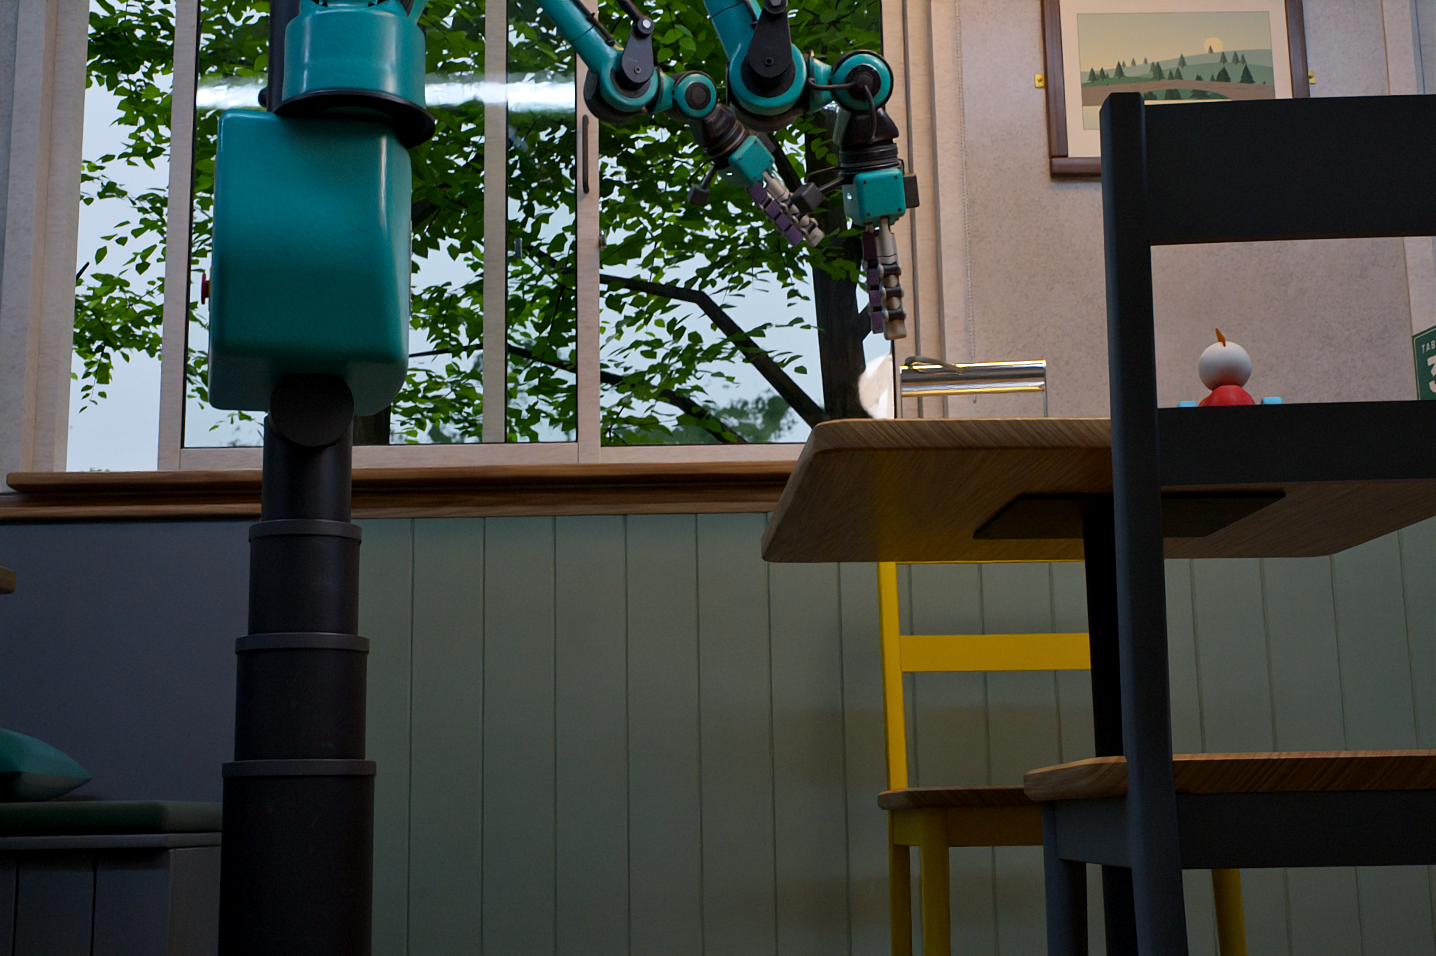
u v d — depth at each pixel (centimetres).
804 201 198.2
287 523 200.7
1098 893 287.0
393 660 292.7
